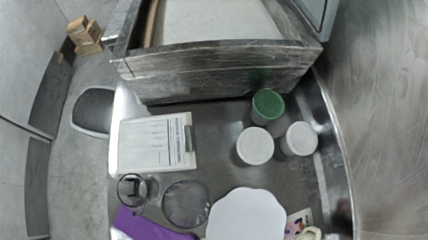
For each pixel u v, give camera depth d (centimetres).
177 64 29.6
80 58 173.3
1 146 65.1
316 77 36.8
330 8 27.0
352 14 21.6
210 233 30.6
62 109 144.0
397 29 12.8
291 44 27.5
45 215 96.1
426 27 6.8
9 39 63.4
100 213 106.6
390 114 17.7
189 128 40.4
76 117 77.0
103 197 112.2
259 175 37.3
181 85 36.3
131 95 45.9
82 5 138.1
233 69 32.8
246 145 33.3
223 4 40.5
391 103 17.3
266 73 35.0
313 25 26.0
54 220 98.1
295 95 45.9
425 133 10.4
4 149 68.0
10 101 73.6
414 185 11.3
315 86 37.4
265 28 36.3
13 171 73.6
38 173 103.2
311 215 32.7
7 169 67.4
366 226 20.1
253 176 37.3
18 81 81.6
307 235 27.6
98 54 173.9
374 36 18.2
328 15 28.4
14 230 52.4
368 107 22.8
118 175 36.9
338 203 28.9
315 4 31.5
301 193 35.2
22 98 87.3
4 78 65.4
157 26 36.5
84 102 79.9
